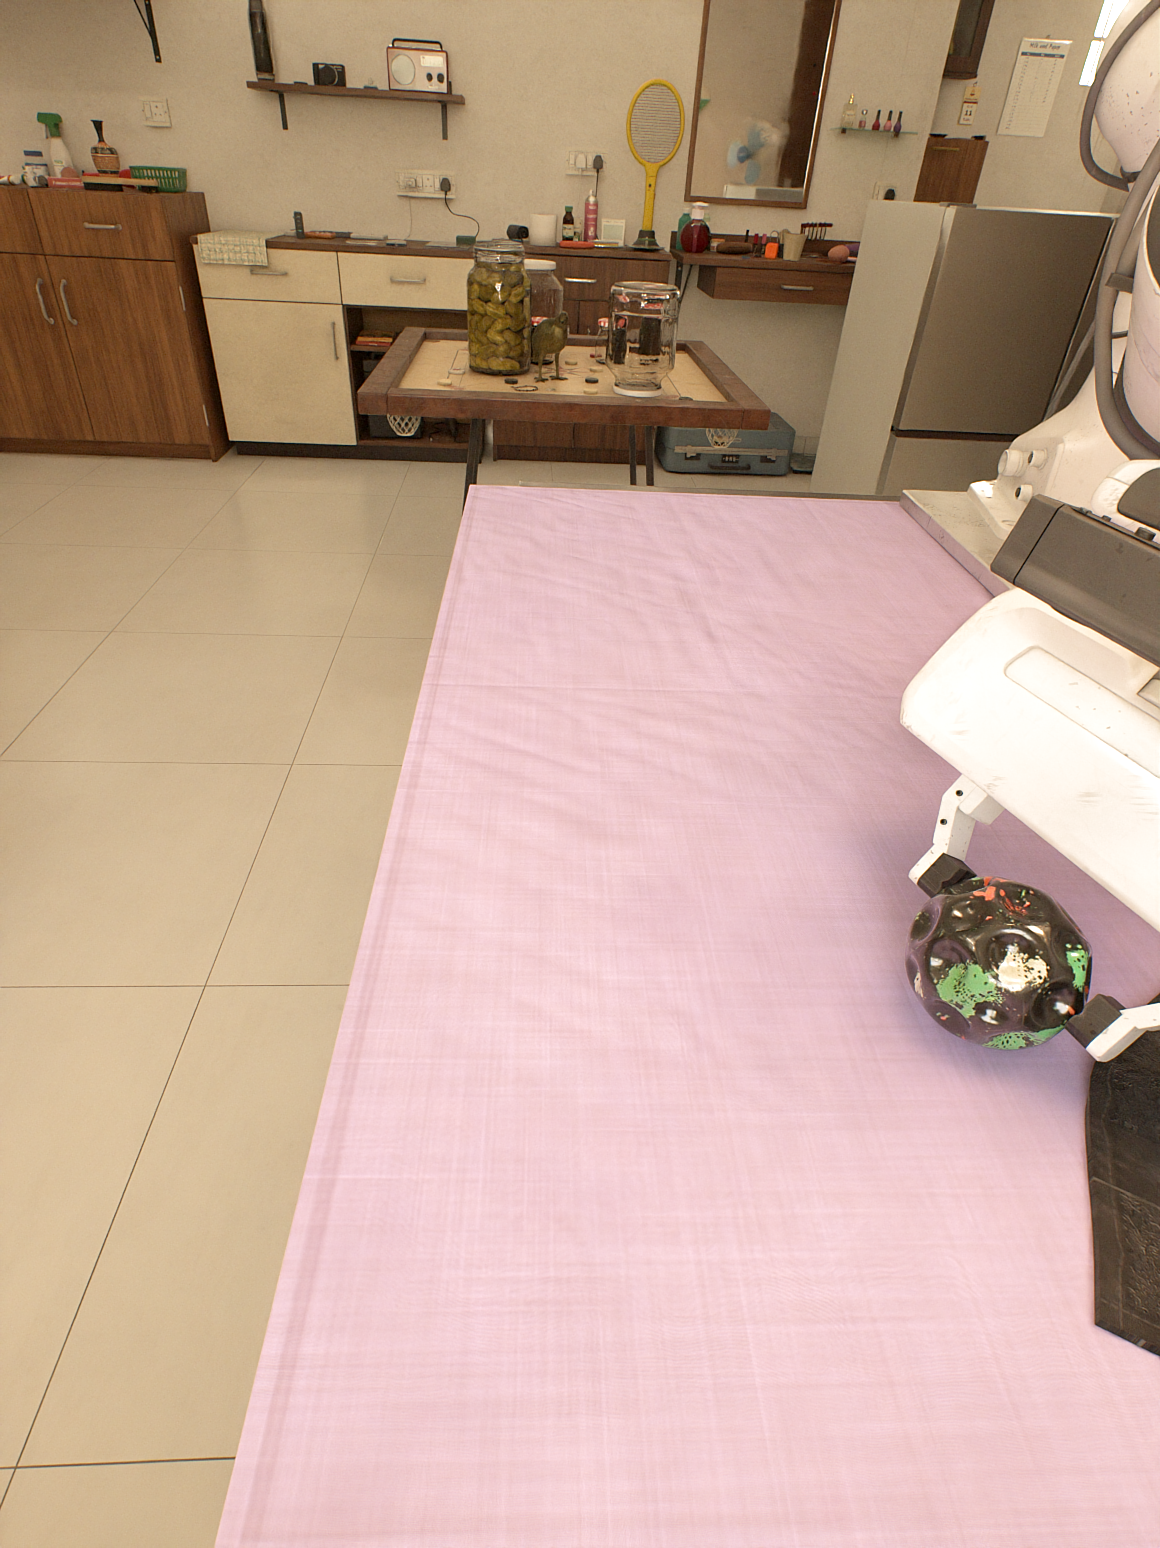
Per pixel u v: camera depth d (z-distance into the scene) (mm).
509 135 3246
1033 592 261
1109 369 372
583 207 3393
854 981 352
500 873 395
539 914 375
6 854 1522
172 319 3142
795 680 562
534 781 455
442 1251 257
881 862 415
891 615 655
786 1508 211
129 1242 997
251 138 3213
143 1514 800
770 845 422
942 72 3197
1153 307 280
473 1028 324
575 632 604
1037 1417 230
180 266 3085
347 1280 249
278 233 3305
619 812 437
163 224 2970
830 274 3230
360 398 1721
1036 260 2202
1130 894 284
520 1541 204
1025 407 2416
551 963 352
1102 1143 293
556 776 460
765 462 3638
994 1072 319
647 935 368
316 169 3278
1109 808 294
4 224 2947
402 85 3046
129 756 1783
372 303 3209
